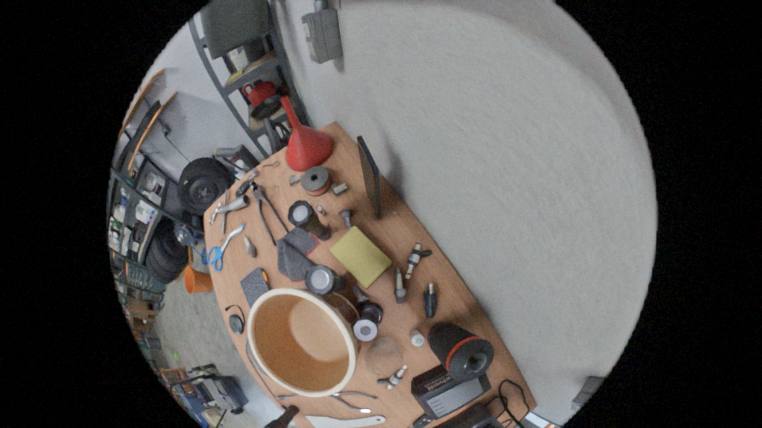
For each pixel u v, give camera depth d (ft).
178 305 2.751
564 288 0.283
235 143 3.811
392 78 0.524
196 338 2.419
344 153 1.357
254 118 2.575
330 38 0.516
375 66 0.543
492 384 0.645
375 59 0.508
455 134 0.466
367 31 0.400
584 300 0.197
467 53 0.238
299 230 1.085
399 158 0.899
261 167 1.348
